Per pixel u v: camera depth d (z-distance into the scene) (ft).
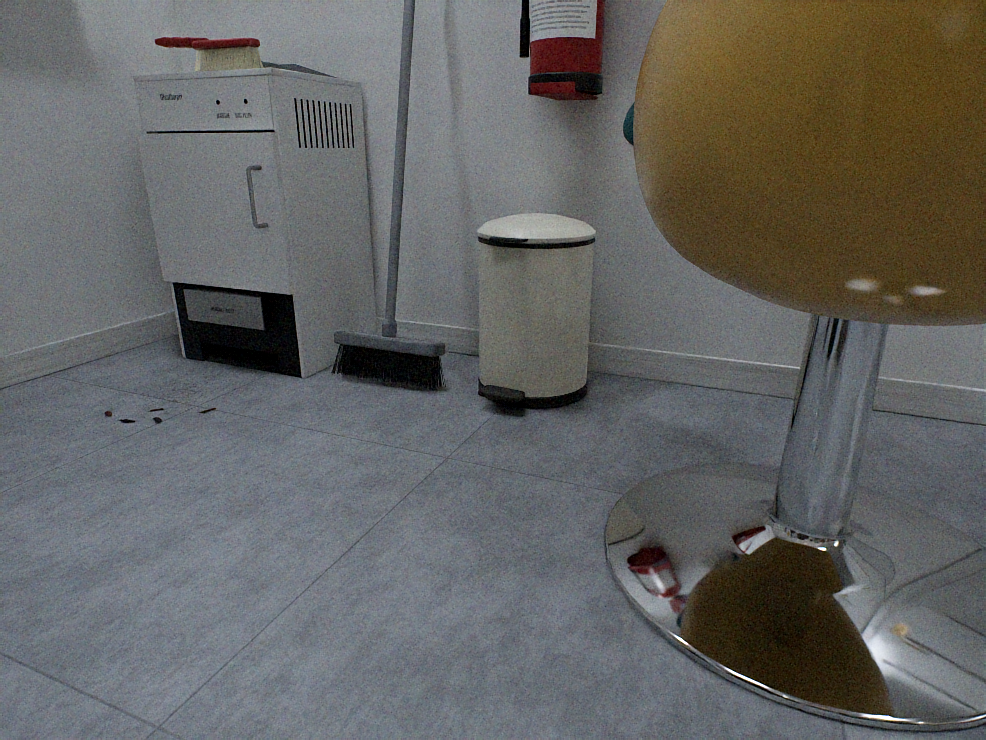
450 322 5.479
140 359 5.339
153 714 1.989
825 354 2.323
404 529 2.960
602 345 4.954
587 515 3.077
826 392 2.350
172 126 4.635
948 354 4.078
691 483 3.238
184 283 5.127
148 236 5.654
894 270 1.528
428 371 4.530
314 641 2.286
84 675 2.136
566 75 3.941
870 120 1.379
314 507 3.140
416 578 2.623
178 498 3.218
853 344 2.261
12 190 4.590
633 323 4.838
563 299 4.109
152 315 5.801
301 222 4.622
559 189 4.738
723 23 1.637
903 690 2.017
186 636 2.308
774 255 1.712
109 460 3.609
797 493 2.519
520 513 3.093
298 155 4.498
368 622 2.378
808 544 2.526
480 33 4.606
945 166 1.340
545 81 3.996
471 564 2.712
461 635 2.316
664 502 3.058
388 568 2.685
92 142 5.079
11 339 4.720
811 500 2.486
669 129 1.916
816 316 2.343
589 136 4.532
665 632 2.287
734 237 1.795
